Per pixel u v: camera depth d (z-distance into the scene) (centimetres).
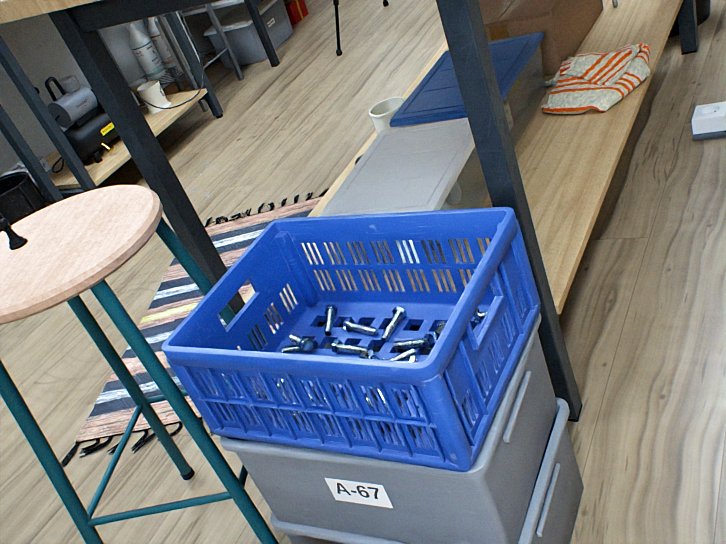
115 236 107.2
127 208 114.1
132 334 106.3
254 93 358.4
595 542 119.5
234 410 103.4
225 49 372.0
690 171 188.4
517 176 114.7
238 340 113.3
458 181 177.0
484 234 103.5
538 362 110.6
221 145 318.2
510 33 203.2
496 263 94.1
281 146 294.9
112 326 226.2
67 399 203.0
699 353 142.2
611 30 213.9
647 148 203.2
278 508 116.4
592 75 184.5
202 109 360.5
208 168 302.4
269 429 102.8
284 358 90.3
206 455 115.8
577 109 180.3
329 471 104.1
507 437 97.7
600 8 225.2
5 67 264.2
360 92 311.7
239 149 307.5
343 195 157.1
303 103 324.9
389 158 163.5
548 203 156.6
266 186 269.7
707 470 123.1
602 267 170.7
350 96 312.1
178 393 111.4
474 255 106.5
